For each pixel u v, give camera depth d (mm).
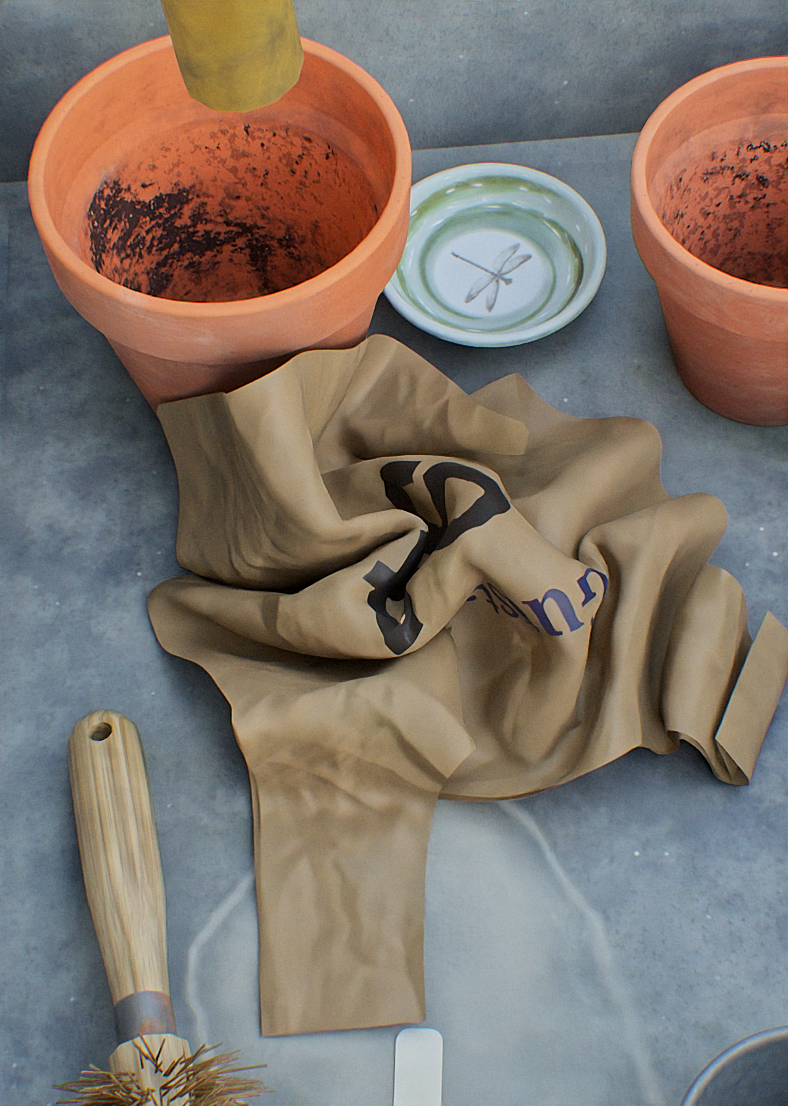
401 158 787
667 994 745
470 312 898
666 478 860
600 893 766
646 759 793
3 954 761
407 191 780
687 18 902
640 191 798
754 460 863
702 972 748
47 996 752
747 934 755
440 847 777
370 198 832
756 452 865
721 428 872
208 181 869
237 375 796
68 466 873
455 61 912
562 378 888
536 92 929
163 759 800
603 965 751
